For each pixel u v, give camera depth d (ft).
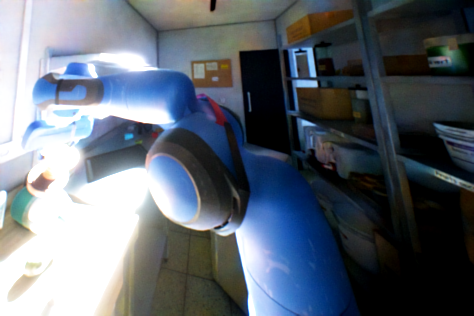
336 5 5.104
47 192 1.459
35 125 1.486
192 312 3.144
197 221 0.503
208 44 10.165
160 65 10.784
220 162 0.565
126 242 1.857
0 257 1.710
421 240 2.464
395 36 3.593
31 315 1.279
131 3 7.001
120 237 1.894
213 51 10.037
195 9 7.782
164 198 0.536
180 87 0.826
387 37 3.749
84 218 2.168
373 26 2.732
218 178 0.526
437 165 2.119
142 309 2.770
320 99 4.483
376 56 2.674
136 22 7.679
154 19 8.947
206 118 0.768
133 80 0.953
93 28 4.600
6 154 2.442
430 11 2.759
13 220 2.166
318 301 0.458
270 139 8.064
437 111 3.005
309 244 0.488
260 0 7.033
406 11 2.542
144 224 4.397
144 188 2.679
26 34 2.794
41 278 1.518
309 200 0.538
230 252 3.375
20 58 2.694
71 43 3.798
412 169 3.421
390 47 3.700
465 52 2.024
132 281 2.261
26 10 2.815
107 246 1.795
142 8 7.522
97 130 4.500
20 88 2.658
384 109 2.582
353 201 3.244
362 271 3.423
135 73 1.012
